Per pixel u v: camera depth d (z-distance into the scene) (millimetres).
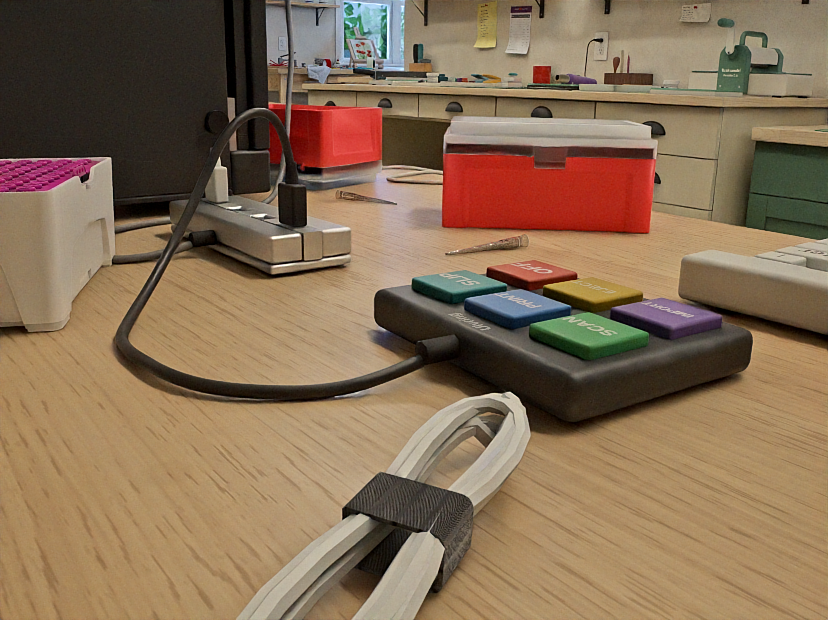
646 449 197
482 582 143
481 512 167
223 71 510
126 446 193
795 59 2652
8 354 255
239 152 531
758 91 2487
